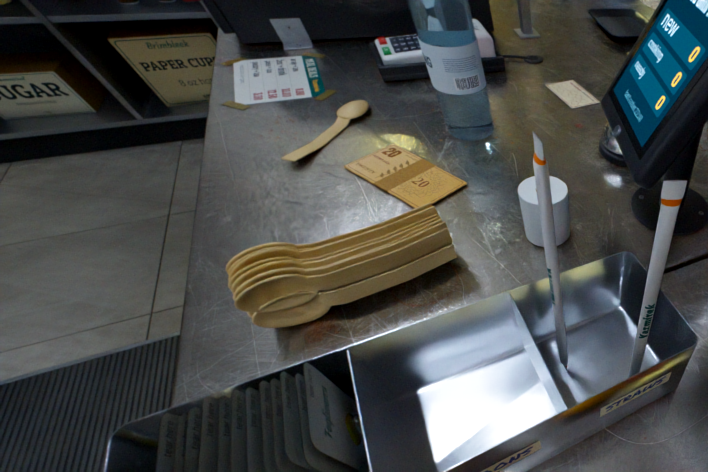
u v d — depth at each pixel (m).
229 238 0.357
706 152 0.560
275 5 0.564
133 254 1.364
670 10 0.327
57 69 1.504
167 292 1.291
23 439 0.988
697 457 0.288
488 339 0.293
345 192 0.414
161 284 1.306
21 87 1.479
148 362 1.143
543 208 0.175
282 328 0.309
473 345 0.288
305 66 0.567
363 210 0.401
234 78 0.523
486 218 0.417
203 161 0.416
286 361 0.293
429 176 0.443
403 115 0.520
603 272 0.308
